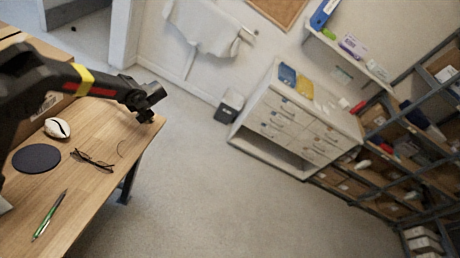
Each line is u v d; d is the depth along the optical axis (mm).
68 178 633
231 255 1589
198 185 1772
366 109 2239
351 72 1989
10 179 565
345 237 2355
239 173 2077
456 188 2381
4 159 430
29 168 592
